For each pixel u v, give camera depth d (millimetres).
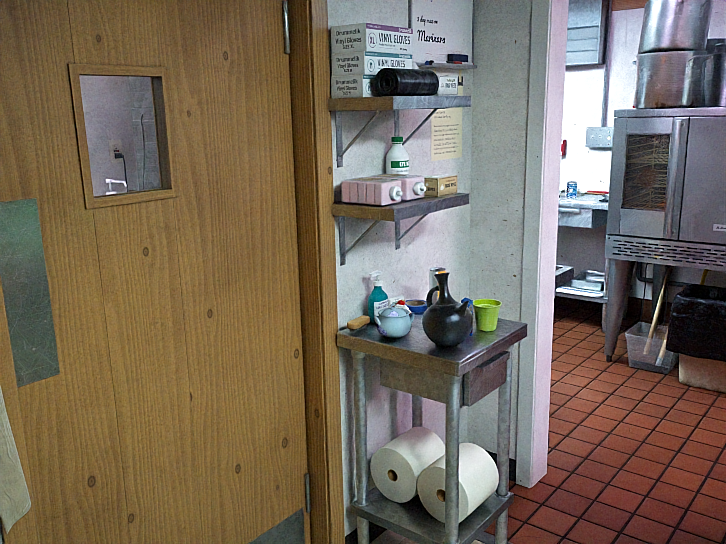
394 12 2234
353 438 2367
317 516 2338
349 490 2389
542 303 2702
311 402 2243
